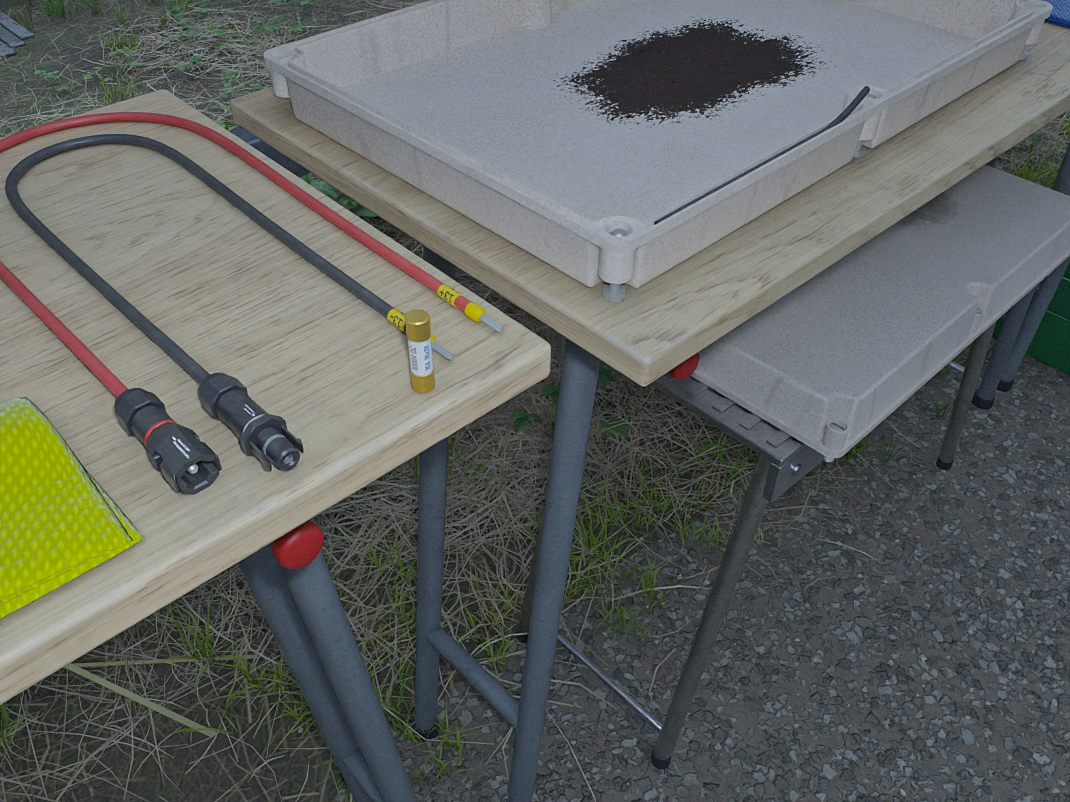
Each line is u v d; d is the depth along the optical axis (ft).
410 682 4.176
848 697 4.136
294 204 1.759
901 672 4.230
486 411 1.427
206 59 9.147
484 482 5.025
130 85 8.768
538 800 3.783
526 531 4.705
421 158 2.044
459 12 2.658
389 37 2.535
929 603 4.510
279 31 9.777
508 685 4.165
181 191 1.791
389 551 4.721
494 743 3.893
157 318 1.496
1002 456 5.250
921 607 4.492
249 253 1.636
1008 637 4.372
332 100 2.173
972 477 5.125
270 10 10.218
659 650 4.304
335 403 1.351
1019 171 7.512
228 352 1.435
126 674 4.136
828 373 2.925
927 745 3.972
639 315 1.788
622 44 2.736
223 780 3.837
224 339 1.458
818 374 2.921
